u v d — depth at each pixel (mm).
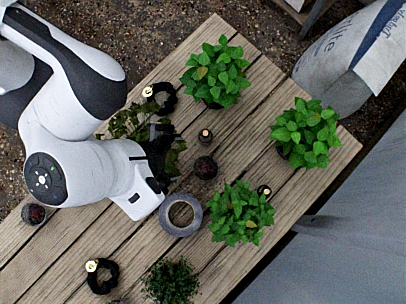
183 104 1076
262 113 1068
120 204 562
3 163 1853
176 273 876
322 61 1439
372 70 1187
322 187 1033
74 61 435
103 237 1021
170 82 1087
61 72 440
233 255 1009
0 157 1858
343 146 1050
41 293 999
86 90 437
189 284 882
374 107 1866
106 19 1966
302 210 1024
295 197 1030
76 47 449
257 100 1074
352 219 964
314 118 819
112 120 896
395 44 1203
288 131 862
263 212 809
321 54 1465
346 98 1508
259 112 1069
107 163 484
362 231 841
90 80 437
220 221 794
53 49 430
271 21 1948
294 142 884
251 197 807
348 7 1957
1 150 1864
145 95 1047
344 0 1964
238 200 823
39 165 428
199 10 1964
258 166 1045
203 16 1958
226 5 1966
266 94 1077
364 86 1417
